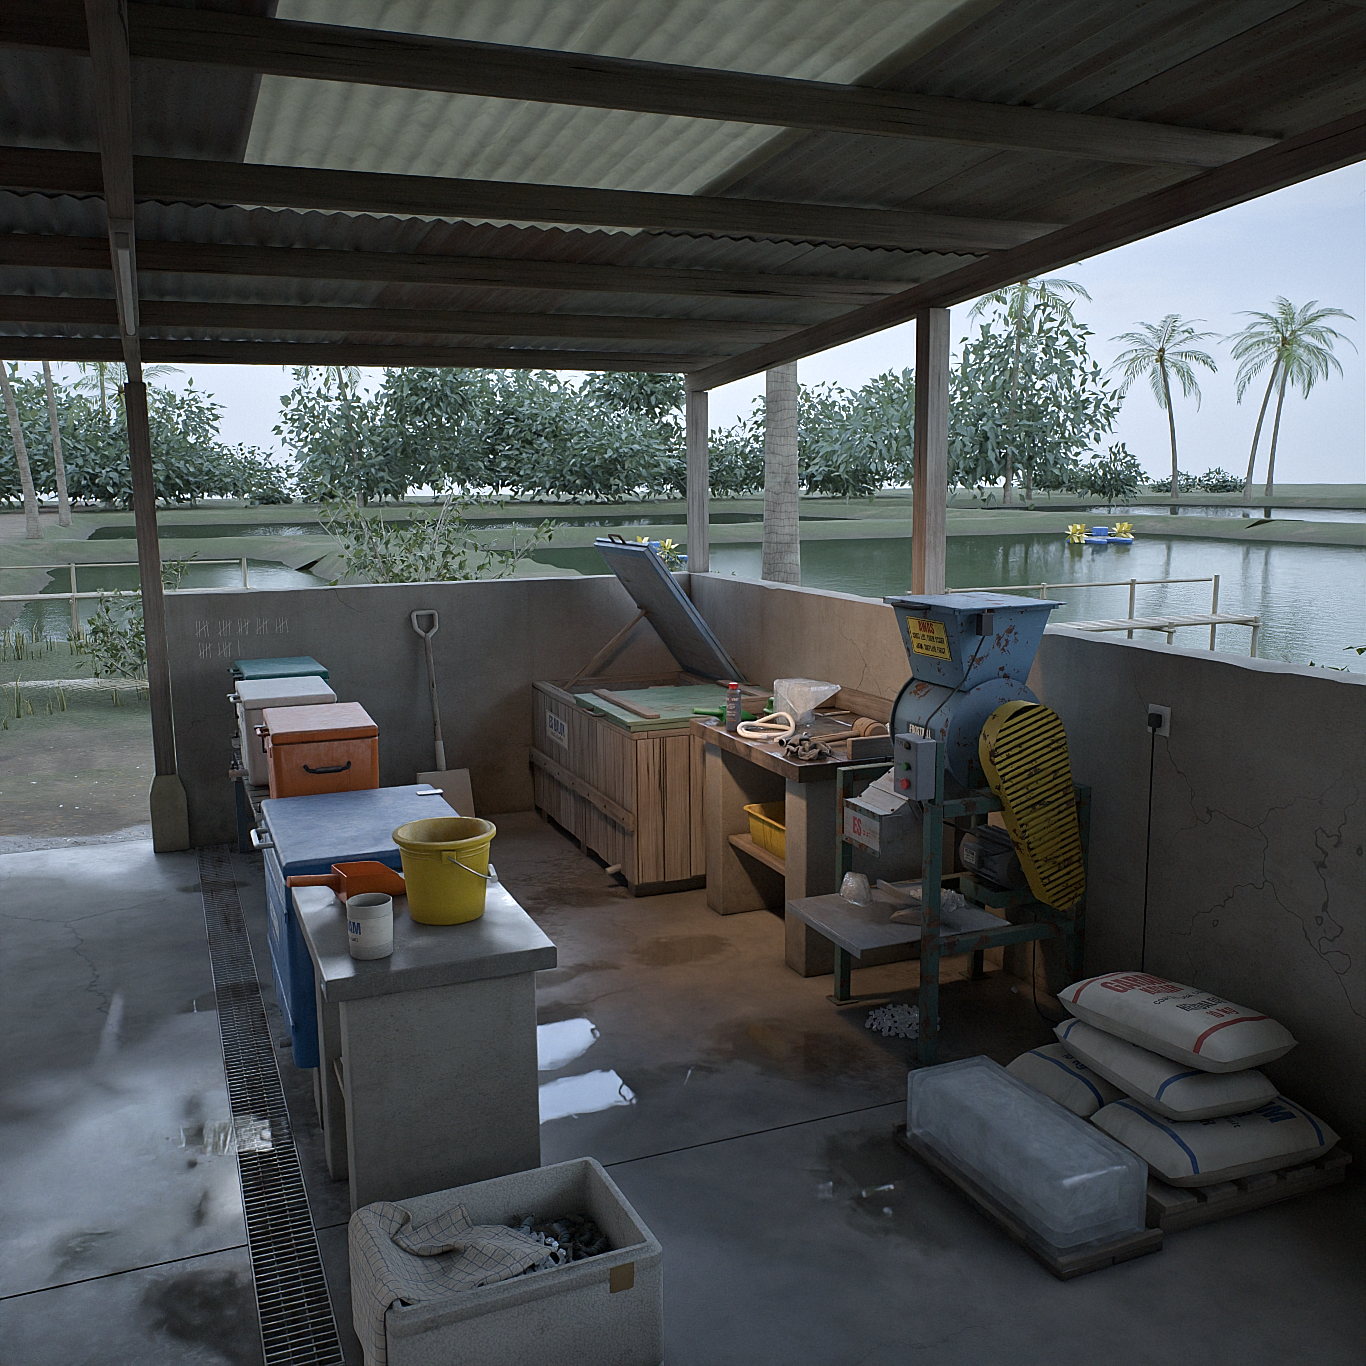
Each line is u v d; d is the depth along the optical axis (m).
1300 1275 2.739
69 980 4.438
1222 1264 2.779
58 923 5.015
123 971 4.514
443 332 5.319
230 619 5.953
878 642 5.063
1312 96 3.176
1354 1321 2.589
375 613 6.199
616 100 2.759
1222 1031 3.016
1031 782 3.750
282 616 6.038
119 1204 3.055
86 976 4.472
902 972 4.431
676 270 4.726
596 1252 2.554
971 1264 2.789
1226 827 3.459
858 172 3.705
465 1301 2.270
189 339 5.855
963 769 3.751
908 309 4.777
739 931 4.848
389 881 3.033
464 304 5.298
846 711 5.116
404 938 2.770
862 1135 3.339
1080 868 3.776
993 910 4.476
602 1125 3.405
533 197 3.602
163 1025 4.061
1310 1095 3.263
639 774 5.122
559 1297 2.334
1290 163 3.162
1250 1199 2.975
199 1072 3.735
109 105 2.361
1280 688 3.258
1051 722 3.657
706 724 4.926
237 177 3.314
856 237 3.996
